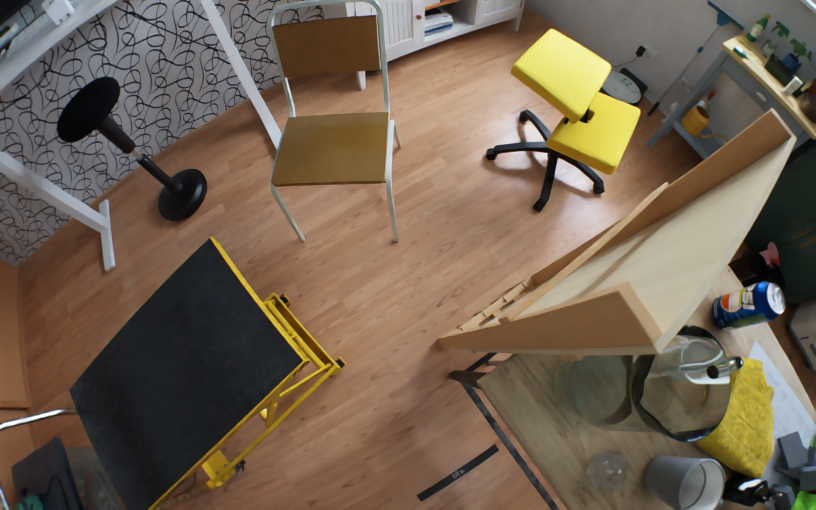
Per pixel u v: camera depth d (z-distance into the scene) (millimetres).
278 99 1878
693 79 1501
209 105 1750
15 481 666
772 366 380
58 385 1166
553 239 1476
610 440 367
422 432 1165
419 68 1953
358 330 1330
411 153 1677
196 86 1593
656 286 243
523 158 1659
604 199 1559
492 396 401
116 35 1069
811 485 242
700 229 274
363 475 1097
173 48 1327
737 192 265
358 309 1365
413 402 1213
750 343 402
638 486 336
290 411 1067
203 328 713
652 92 1821
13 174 888
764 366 382
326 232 1508
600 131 1212
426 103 1822
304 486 1073
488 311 1049
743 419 327
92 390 632
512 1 1861
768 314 315
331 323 1342
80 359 1235
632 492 333
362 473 1100
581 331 236
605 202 1552
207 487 905
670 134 1754
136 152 1200
